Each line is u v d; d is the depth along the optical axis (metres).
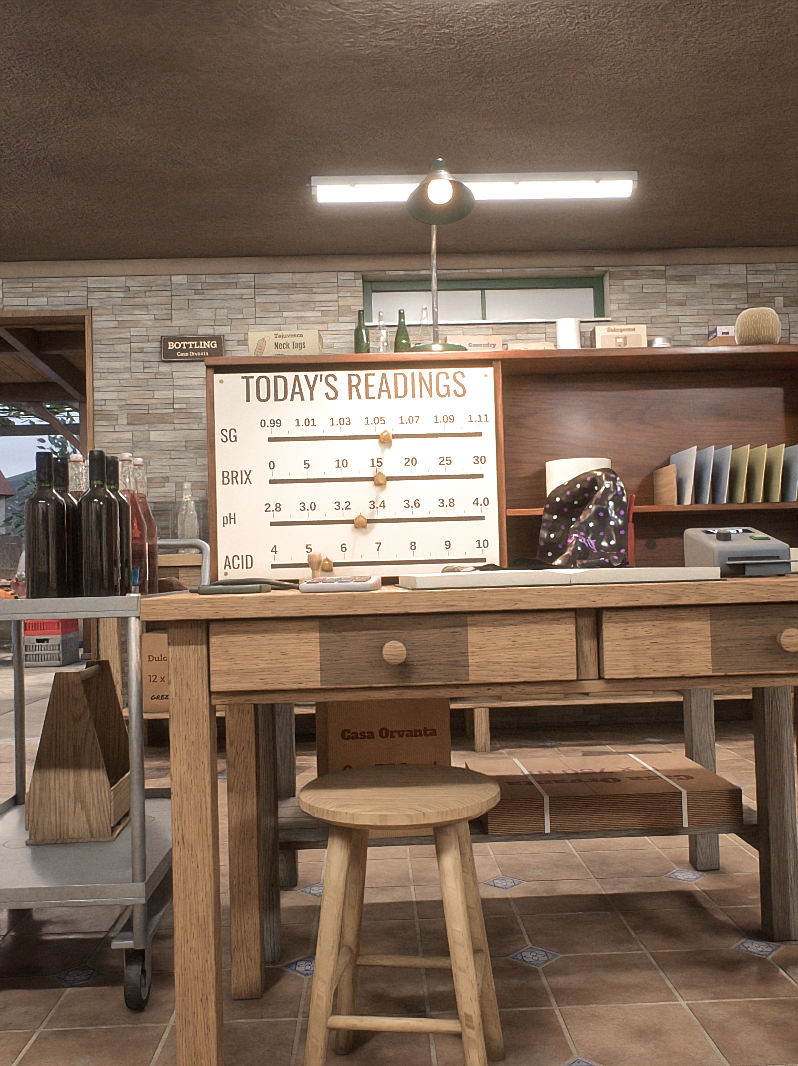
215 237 4.368
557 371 1.859
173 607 1.270
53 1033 1.654
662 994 1.735
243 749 1.776
